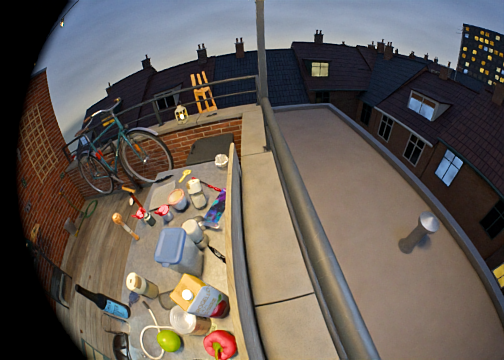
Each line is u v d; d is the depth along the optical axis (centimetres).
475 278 84.1
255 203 75.6
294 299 44.3
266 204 75.4
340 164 225.8
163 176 73.4
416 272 108.3
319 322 38.1
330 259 22.9
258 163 98.9
